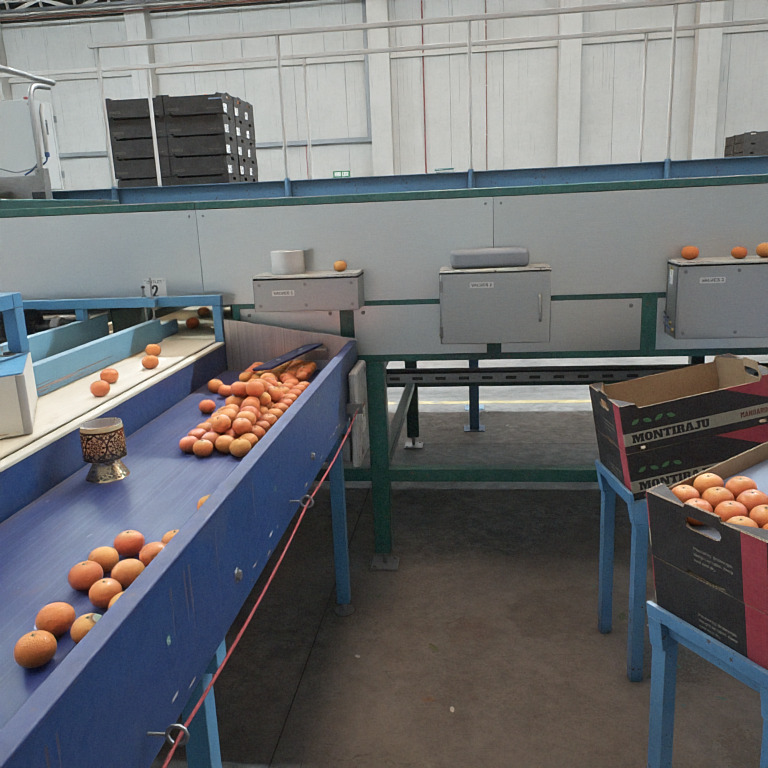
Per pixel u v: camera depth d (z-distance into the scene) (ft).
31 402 6.423
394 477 10.655
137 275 10.399
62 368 7.744
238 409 7.220
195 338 10.563
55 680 2.896
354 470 10.704
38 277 10.584
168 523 5.201
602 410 8.160
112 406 7.016
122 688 3.322
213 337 10.535
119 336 8.986
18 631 3.927
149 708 3.590
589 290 9.703
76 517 5.380
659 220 9.396
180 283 10.352
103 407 6.913
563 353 9.940
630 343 9.815
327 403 7.962
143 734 3.524
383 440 10.538
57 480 6.105
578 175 15.724
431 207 9.694
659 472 7.725
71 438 6.321
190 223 10.132
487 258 9.245
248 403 7.229
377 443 10.560
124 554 4.663
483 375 10.423
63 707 2.853
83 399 7.210
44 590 4.345
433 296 9.968
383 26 15.367
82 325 10.256
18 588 4.384
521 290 9.231
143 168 20.536
